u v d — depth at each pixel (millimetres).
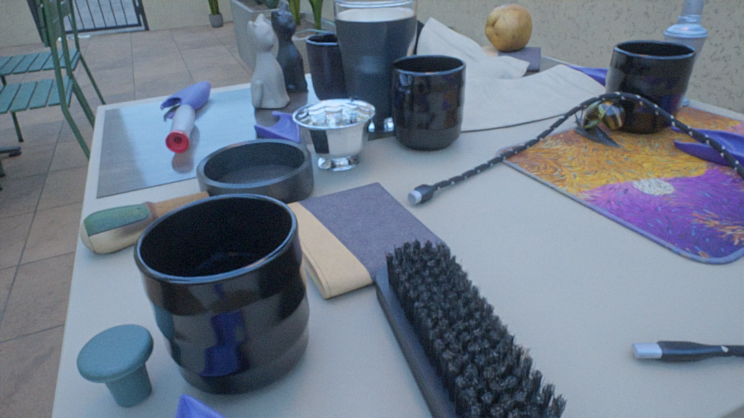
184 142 532
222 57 4175
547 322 292
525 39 786
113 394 246
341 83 597
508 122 566
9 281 1581
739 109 949
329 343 284
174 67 3939
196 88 673
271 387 259
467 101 598
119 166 507
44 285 1556
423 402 247
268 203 262
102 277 347
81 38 5180
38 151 2521
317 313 306
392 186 448
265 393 256
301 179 413
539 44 1398
